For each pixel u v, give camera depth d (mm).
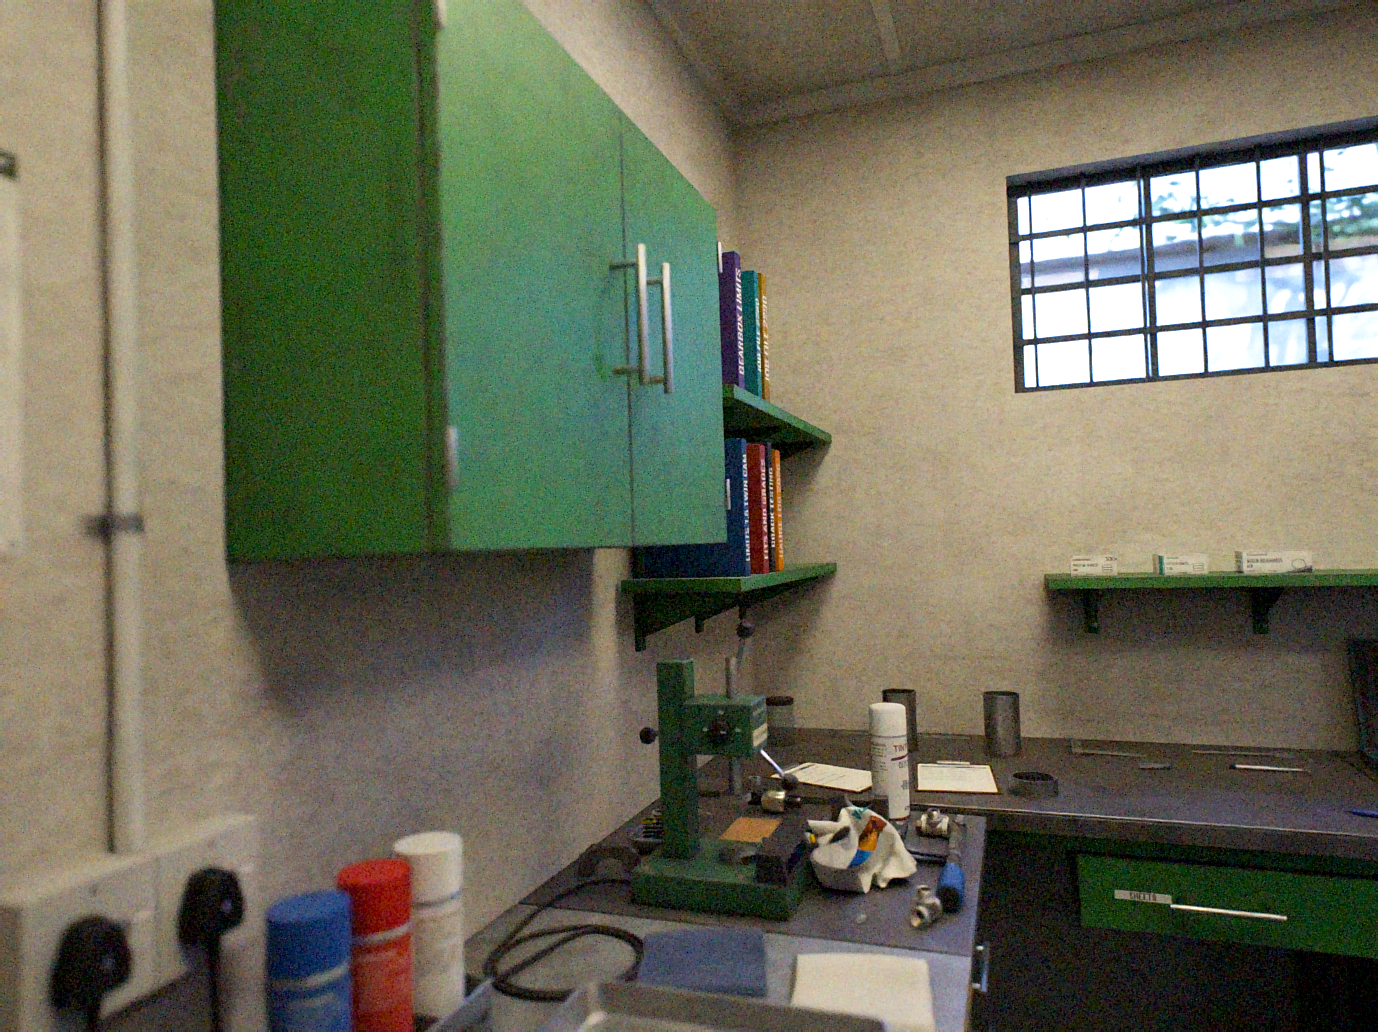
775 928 1209
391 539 804
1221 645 2159
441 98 804
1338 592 2084
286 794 928
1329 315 2154
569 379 1011
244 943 873
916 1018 967
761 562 1778
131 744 747
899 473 2415
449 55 819
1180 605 2189
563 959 1139
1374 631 2061
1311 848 1540
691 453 1381
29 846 692
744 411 1797
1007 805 1722
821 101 2476
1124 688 2225
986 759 2076
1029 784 1767
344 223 828
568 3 1615
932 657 2377
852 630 2448
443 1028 866
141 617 785
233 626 874
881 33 2209
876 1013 979
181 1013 808
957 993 1026
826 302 2490
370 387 815
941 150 2397
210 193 872
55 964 659
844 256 2476
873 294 2448
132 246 767
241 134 870
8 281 691
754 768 2057
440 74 804
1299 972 2071
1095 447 2258
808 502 2495
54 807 711
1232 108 2176
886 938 1170
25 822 690
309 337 838
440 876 900
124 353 757
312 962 743
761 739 1340
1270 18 2135
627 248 1182
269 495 850
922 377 2400
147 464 796
